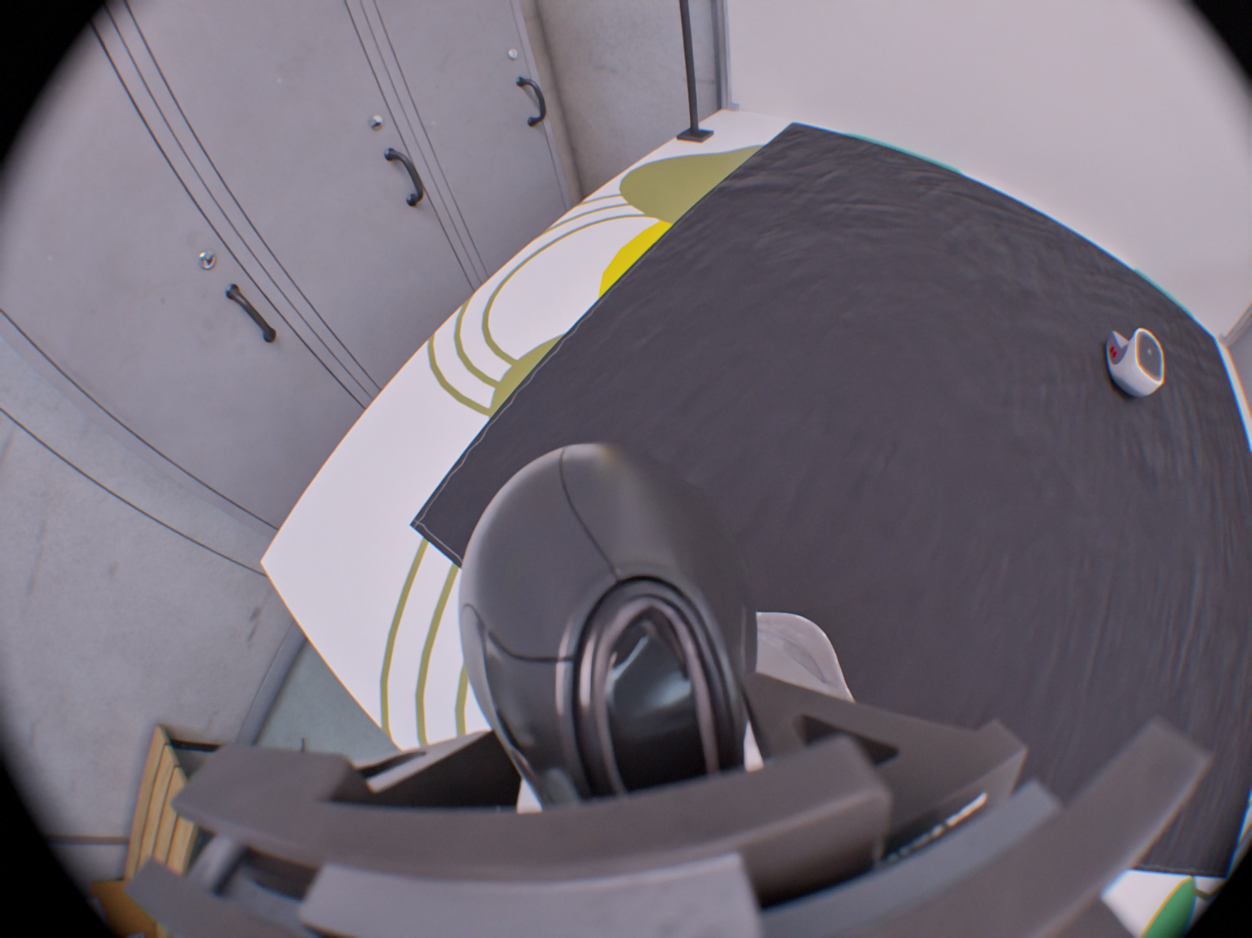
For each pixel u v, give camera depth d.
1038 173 0.545
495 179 0.674
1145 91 0.222
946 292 0.482
